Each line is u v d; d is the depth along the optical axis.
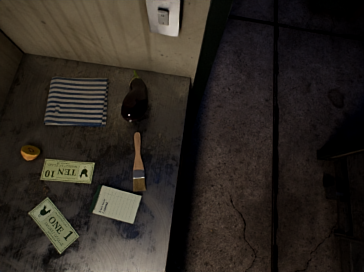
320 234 1.634
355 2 2.040
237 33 2.056
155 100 0.812
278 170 1.736
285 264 1.557
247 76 1.940
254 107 1.865
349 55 2.108
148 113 0.796
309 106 1.917
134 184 0.717
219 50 1.987
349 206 1.599
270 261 1.553
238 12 2.126
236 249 1.554
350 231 1.551
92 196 0.704
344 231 1.561
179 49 0.700
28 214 0.673
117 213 0.686
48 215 0.676
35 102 0.769
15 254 0.642
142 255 0.672
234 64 1.961
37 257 0.645
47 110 0.749
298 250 1.590
